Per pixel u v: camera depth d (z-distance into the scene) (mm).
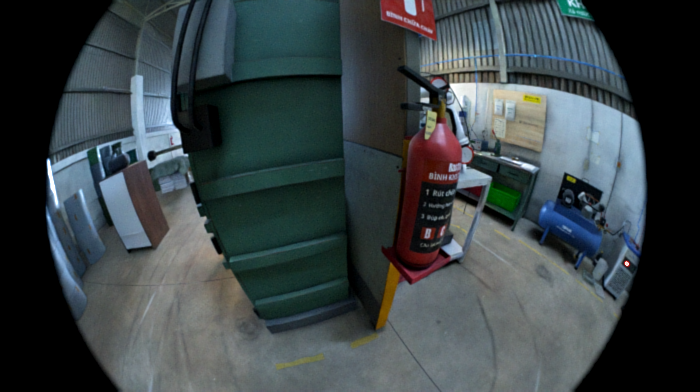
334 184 673
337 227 756
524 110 1478
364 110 593
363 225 791
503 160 1677
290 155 566
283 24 379
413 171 379
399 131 447
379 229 655
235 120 450
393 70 400
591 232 536
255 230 609
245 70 378
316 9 389
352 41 543
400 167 476
